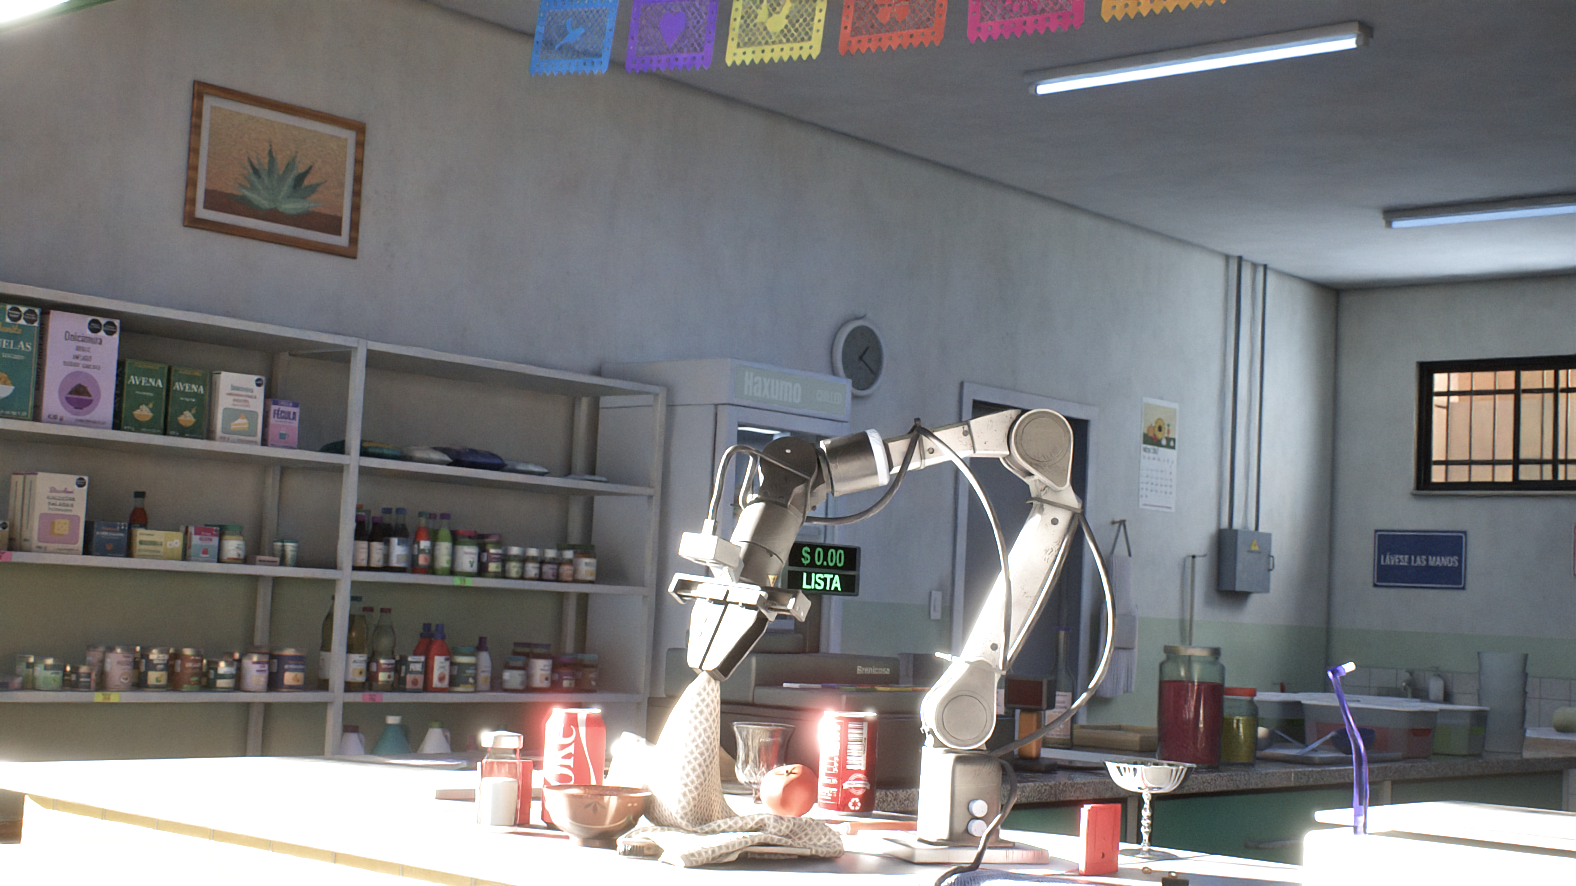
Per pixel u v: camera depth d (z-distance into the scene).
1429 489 10.904
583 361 7.142
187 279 5.992
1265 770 3.629
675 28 5.171
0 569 5.555
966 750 2.082
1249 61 6.621
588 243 7.167
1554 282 10.527
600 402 7.146
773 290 7.875
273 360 6.206
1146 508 9.814
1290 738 4.140
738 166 7.740
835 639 7.140
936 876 1.881
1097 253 9.536
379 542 6.023
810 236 8.039
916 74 7.234
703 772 2.008
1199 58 6.720
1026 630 2.068
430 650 6.165
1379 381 11.094
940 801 2.064
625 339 7.292
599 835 2.006
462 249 6.751
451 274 6.716
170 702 5.931
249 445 5.647
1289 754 3.891
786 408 6.975
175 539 5.514
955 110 7.720
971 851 2.029
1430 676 10.751
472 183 6.787
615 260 7.262
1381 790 3.999
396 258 6.552
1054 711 3.965
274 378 6.171
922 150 8.412
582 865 1.887
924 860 2.012
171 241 5.955
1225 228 9.726
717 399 6.788
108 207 5.808
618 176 7.279
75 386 5.305
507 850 1.957
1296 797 3.732
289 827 2.173
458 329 6.734
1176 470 10.023
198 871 1.240
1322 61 6.812
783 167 7.928
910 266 8.502
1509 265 10.309
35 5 2.088
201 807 2.278
